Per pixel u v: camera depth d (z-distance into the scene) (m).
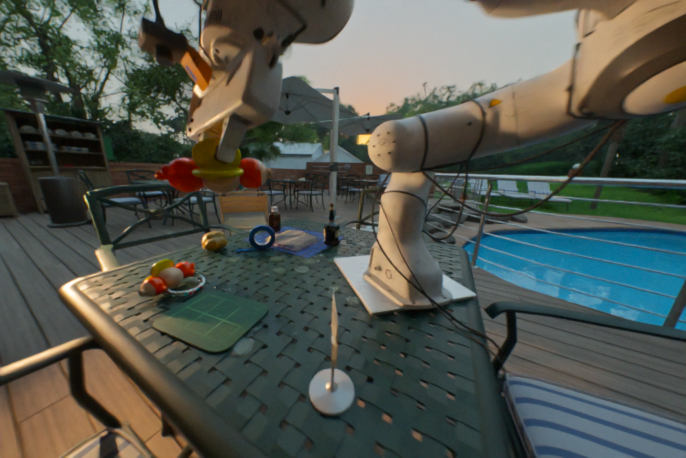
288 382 0.289
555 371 1.111
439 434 0.236
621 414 0.491
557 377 1.078
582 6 0.209
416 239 0.505
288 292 0.500
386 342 0.363
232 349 0.335
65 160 4.509
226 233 3.251
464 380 0.300
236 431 0.232
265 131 11.517
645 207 6.919
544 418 0.477
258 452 0.216
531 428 0.464
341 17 0.266
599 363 1.168
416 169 0.470
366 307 0.443
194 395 0.267
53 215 3.234
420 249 0.494
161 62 0.223
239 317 0.405
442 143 0.396
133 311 0.419
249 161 0.276
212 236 0.723
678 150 7.699
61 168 4.190
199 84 0.253
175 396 0.265
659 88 0.203
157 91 7.277
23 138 4.037
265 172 0.289
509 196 7.582
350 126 7.481
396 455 0.218
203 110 0.280
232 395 0.270
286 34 0.293
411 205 0.480
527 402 0.513
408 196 0.484
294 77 3.261
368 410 0.258
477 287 1.921
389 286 0.499
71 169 4.301
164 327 0.374
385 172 9.684
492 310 0.612
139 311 0.420
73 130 4.541
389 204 0.501
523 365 1.140
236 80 0.215
